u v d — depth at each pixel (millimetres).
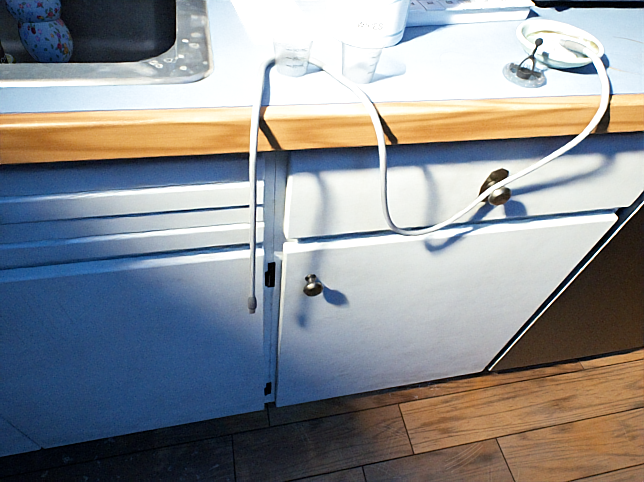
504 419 1172
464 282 749
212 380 837
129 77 401
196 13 496
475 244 666
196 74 416
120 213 473
